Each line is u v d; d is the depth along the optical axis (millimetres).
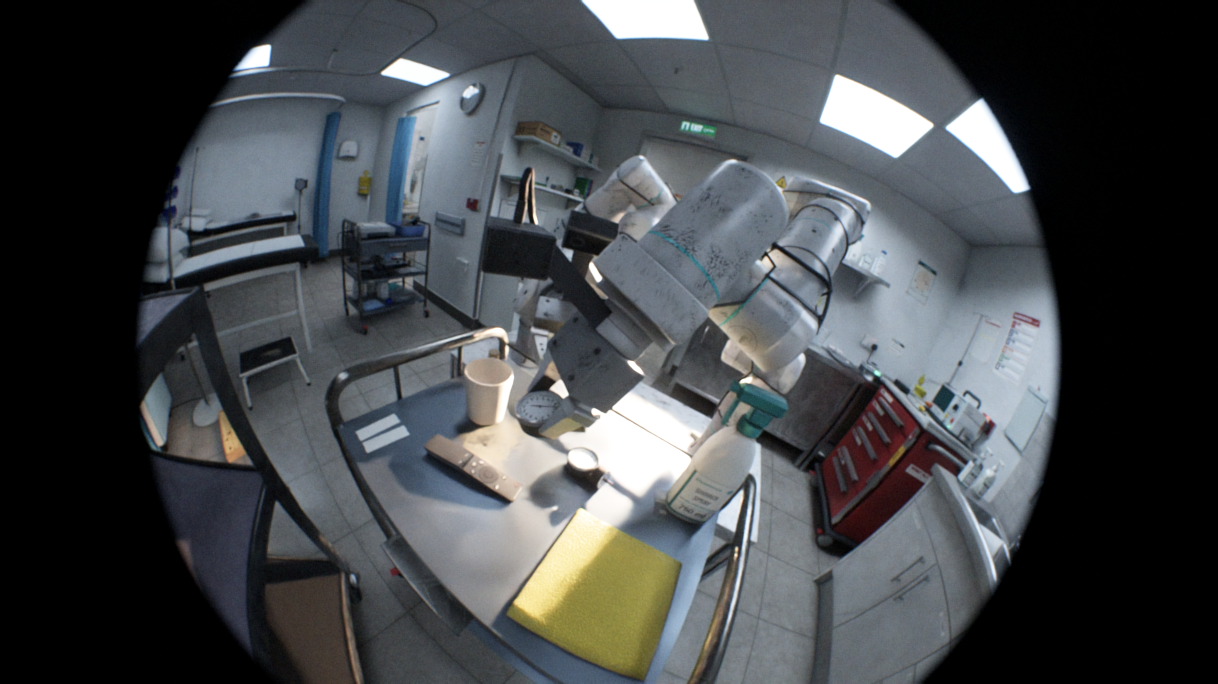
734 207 205
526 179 179
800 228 328
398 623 537
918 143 629
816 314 280
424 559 255
